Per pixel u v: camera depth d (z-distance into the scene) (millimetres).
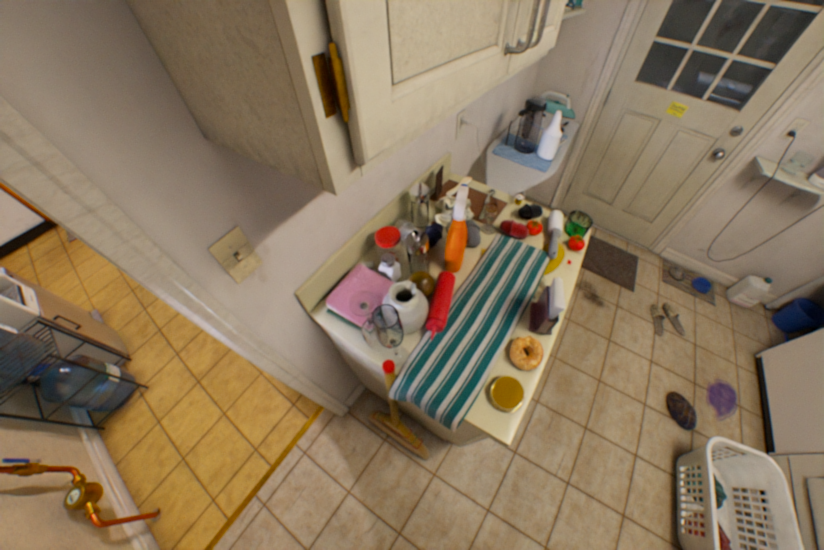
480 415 607
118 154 284
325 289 792
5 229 2063
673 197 1746
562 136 1511
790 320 1548
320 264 754
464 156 1289
